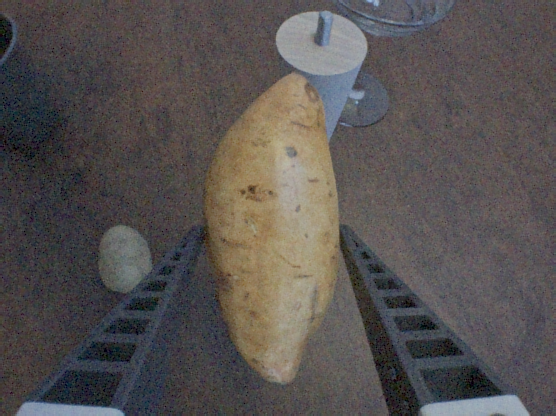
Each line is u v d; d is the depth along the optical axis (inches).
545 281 12.35
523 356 11.34
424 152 14.22
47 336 11.15
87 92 14.90
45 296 11.64
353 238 5.35
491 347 11.45
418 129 14.63
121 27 16.42
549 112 15.35
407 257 12.58
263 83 15.24
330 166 5.40
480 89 15.63
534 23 17.69
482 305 11.99
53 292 11.71
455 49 16.52
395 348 3.07
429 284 12.24
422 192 13.55
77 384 2.81
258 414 10.57
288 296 4.92
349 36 8.33
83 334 11.24
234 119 14.51
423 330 3.29
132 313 3.53
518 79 16.01
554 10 18.26
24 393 10.43
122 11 16.87
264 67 15.59
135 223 12.75
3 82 10.62
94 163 13.61
